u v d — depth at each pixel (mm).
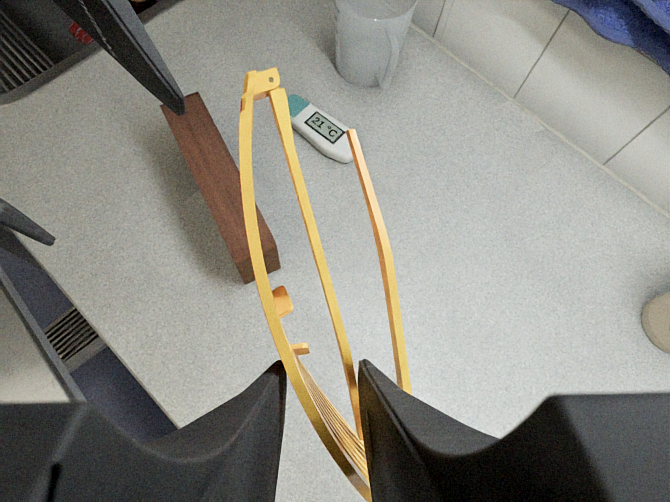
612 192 579
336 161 576
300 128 572
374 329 501
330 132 566
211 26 646
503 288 525
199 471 55
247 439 79
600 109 540
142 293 503
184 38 635
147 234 528
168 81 134
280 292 142
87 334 1363
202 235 531
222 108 596
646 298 530
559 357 500
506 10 542
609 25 415
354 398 149
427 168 579
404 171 575
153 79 136
